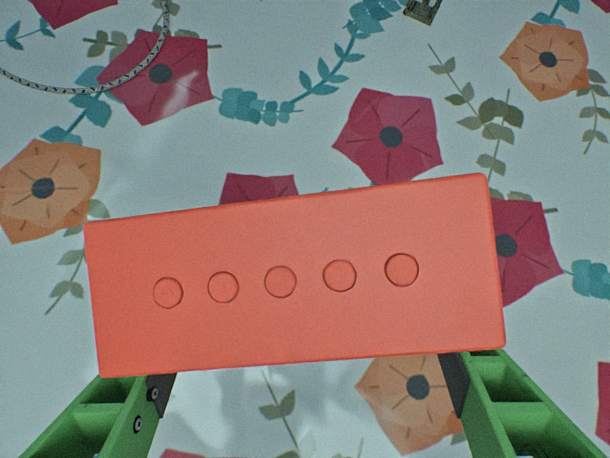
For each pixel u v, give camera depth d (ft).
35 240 0.979
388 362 0.959
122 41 1.142
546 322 1.009
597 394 0.971
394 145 1.112
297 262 0.259
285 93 1.132
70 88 1.075
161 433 0.887
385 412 0.929
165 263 0.270
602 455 0.243
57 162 1.035
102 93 1.095
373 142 1.110
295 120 1.112
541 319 1.011
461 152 1.120
